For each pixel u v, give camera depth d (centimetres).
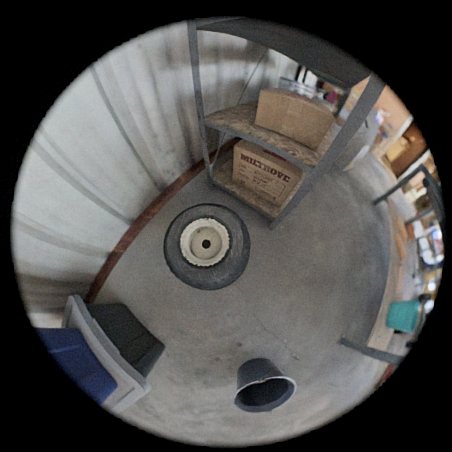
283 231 75.5
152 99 29.9
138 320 54.0
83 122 14.7
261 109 29.0
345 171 103.1
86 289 49.5
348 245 72.8
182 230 45.3
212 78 38.2
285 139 33.0
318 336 52.2
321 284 64.1
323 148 33.7
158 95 30.4
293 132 30.9
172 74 26.0
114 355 19.9
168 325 55.5
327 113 19.9
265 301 61.8
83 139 19.1
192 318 57.9
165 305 59.5
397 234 52.9
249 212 79.3
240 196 70.0
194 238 49.3
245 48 25.5
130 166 46.4
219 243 48.6
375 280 61.8
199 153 81.5
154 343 46.6
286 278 66.0
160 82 25.1
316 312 58.2
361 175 106.0
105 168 35.7
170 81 28.0
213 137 80.0
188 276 38.8
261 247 72.0
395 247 49.7
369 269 65.6
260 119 32.6
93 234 45.6
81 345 14.4
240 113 39.6
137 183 56.8
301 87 35.6
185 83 32.9
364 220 81.3
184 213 46.5
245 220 77.4
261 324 58.3
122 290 60.0
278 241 73.3
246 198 68.7
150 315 56.6
